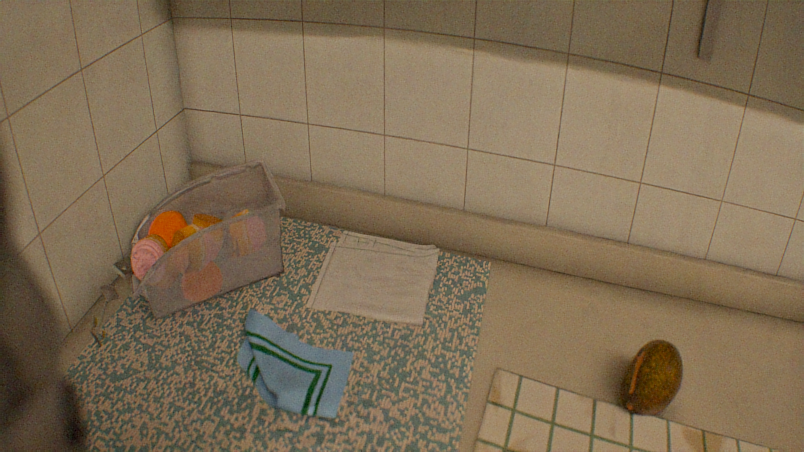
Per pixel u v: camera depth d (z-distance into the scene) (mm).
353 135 886
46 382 163
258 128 933
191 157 1005
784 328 755
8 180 122
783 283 747
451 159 855
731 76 664
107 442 580
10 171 574
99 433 589
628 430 620
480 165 845
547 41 729
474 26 750
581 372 700
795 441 587
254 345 687
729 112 687
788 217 720
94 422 600
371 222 926
